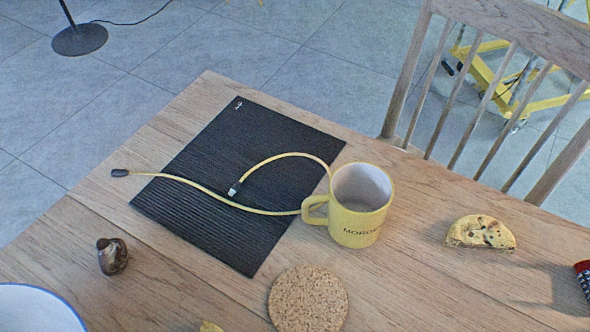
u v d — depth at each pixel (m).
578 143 0.738
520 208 0.599
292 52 2.041
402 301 0.516
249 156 0.657
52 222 0.591
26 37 2.137
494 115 1.760
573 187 1.526
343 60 1.998
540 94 1.838
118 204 0.609
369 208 0.593
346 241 0.546
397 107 1.001
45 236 0.577
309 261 0.550
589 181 1.542
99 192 0.622
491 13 0.750
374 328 0.496
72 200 0.614
